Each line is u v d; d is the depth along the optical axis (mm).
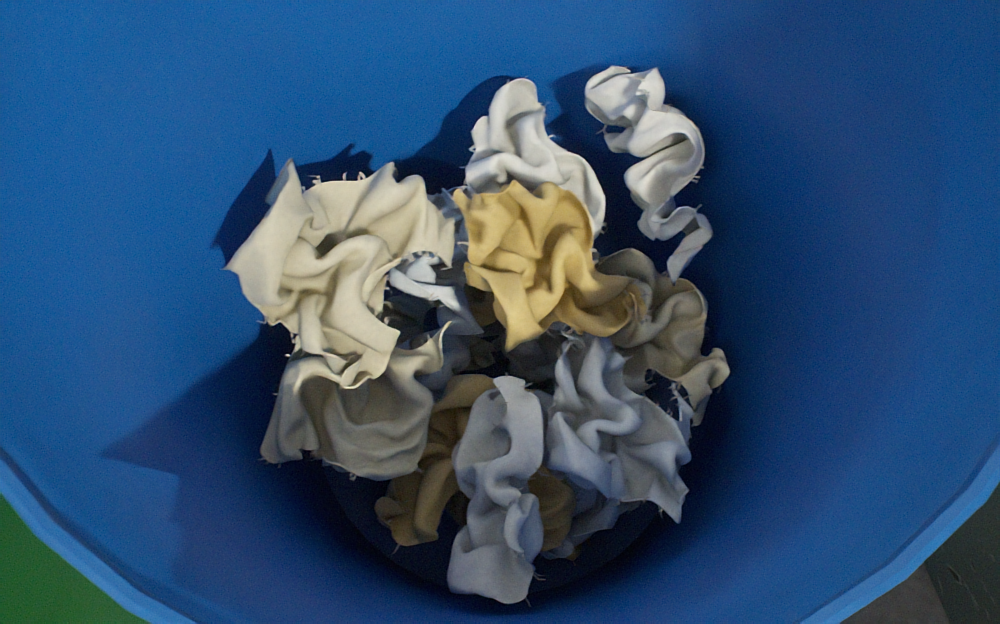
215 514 349
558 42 472
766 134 434
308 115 472
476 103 526
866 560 240
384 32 452
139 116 369
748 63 415
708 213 520
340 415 450
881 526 250
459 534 470
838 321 400
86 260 342
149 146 380
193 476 363
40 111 314
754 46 405
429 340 464
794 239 444
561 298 452
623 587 442
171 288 414
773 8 382
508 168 471
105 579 229
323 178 524
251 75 420
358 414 459
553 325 607
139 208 382
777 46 395
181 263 423
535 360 607
